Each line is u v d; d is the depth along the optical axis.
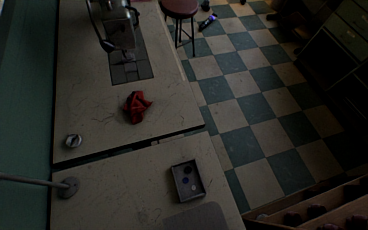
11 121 0.456
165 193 0.554
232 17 2.330
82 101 0.684
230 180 1.320
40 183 0.415
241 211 1.225
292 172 1.392
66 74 0.739
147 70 0.788
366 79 1.410
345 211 0.633
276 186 1.329
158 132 0.651
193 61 1.878
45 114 0.611
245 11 2.426
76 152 0.590
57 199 0.520
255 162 1.404
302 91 1.813
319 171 1.416
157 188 0.559
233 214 0.543
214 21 2.252
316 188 1.251
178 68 0.811
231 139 1.482
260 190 1.304
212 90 1.714
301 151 1.487
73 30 0.869
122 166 0.581
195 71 1.812
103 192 0.540
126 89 0.730
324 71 1.835
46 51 0.721
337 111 1.660
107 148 0.605
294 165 1.422
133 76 0.770
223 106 1.635
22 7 0.626
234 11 2.402
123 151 1.352
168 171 0.587
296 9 2.465
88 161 0.877
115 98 0.704
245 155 1.425
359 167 1.464
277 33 2.250
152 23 0.950
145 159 0.599
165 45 0.877
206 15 2.299
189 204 0.545
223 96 1.691
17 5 0.600
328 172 1.419
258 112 1.638
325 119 1.669
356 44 1.369
